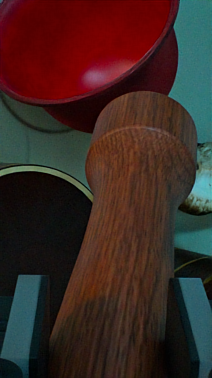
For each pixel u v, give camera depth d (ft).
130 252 0.615
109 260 0.605
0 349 0.444
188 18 1.419
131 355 0.515
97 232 0.654
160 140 0.761
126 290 0.571
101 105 1.091
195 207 1.322
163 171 0.738
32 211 0.924
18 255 0.919
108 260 0.605
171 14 1.040
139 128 0.765
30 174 0.920
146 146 0.753
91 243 0.644
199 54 1.436
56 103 1.039
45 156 1.297
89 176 0.798
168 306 0.531
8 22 1.196
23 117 1.274
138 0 1.223
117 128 0.772
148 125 0.766
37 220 0.928
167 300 0.538
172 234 0.688
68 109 1.103
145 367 0.512
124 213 0.666
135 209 0.672
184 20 1.415
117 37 1.300
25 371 0.414
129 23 1.277
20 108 1.270
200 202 1.319
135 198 0.687
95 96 1.024
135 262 0.604
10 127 1.264
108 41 1.306
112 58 1.315
